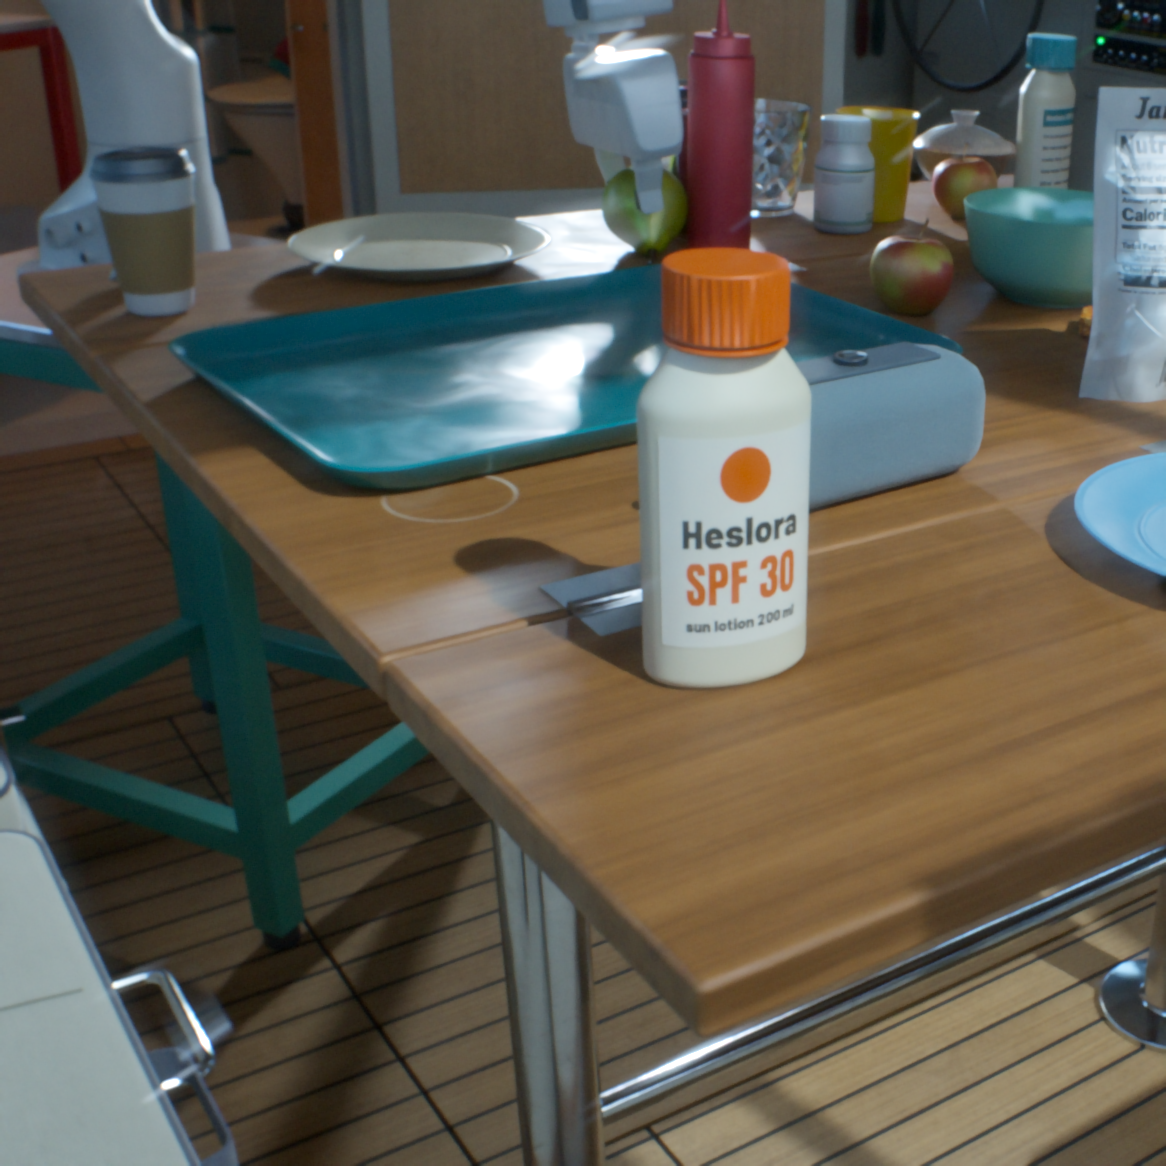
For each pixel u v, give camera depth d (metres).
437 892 1.720
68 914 0.911
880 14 5.239
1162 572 0.713
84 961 0.873
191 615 1.966
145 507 2.627
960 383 0.826
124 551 2.464
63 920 0.904
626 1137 1.411
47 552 2.443
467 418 0.887
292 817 1.588
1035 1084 1.509
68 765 1.644
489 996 1.571
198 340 0.958
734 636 0.618
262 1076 1.443
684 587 0.604
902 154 1.420
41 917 0.901
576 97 1.293
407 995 1.563
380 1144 1.379
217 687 1.479
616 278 1.147
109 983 0.860
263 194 4.233
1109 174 0.942
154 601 2.311
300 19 3.368
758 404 0.582
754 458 0.590
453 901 1.708
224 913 1.658
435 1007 1.550
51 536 2.499
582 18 1.151
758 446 0.588
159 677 2.107
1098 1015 1.607
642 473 0.591
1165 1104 1.494
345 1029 1.511
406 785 1.909
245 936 1.626
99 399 3.102
